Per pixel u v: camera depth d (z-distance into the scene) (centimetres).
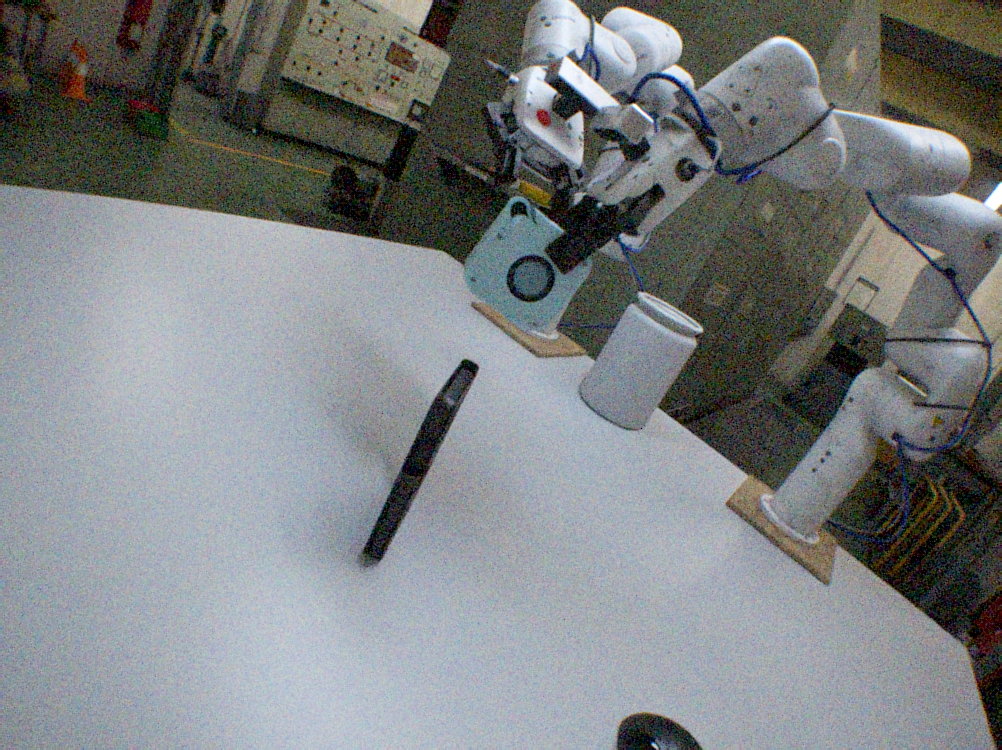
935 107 476.9
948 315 66.8
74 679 24.1
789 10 172.7
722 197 195.1
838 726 48.2
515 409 80.5
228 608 33.0
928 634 76.6
